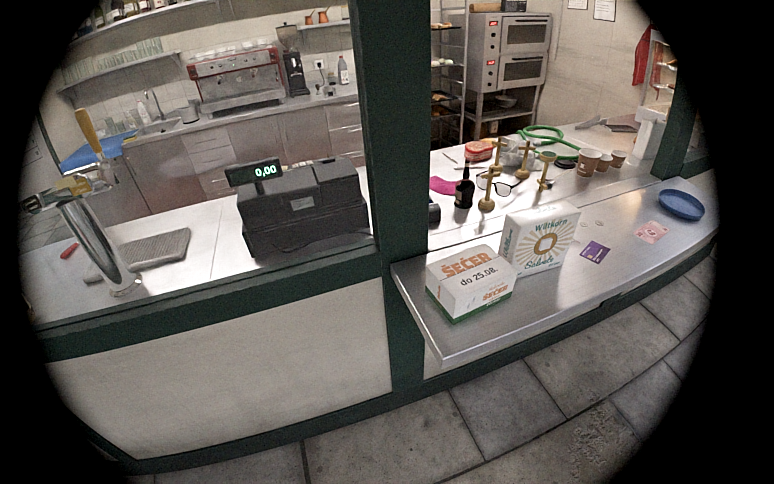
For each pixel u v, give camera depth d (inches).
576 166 45.19
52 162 18.40
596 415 46.52
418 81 22.51
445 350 23.30
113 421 34.54
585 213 35.40
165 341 29.63
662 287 65.49
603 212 35.18
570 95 105.99
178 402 35.66
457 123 141.98
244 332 32.11
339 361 40.10
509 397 51.81
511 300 26.43
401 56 21.16
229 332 31.48
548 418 47.79
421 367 46.66
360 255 30.34
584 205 36.84
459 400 52.63
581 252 30.13
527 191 40.60
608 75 88.95
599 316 59.46
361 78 21.83
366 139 24.90
